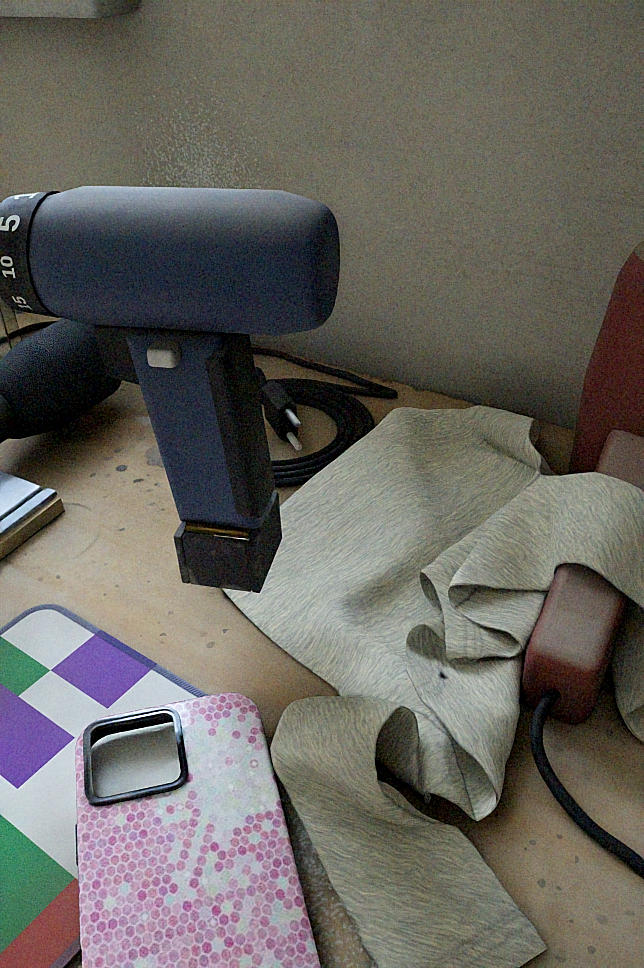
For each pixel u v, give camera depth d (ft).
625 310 1.312
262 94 1.903
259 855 1.031
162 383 1.097
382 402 2.010
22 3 1.962
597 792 1.133
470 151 1.703
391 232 1.910
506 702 1.205
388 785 1.075
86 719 1.257
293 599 1.438
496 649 1.283
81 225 0.975
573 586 1.222
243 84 1.916
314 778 1.120
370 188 1.879
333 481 1.650
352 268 2.024
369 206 1.905
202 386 1.085
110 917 0.970
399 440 1.720
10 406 1.751
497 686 1.234
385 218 1.899
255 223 0.932
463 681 1.262
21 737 1.234
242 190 0.984
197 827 1.063
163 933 0.955
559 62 1.517
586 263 1.693
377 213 1.903
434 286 1.923
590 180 1.600
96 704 1.280
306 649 1.358
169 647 1.386
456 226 1.811
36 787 1.163
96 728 1.186
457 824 1.104
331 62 1.767
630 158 1.538
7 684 1.319
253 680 1.322
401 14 1.629
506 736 1.164
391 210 1.879
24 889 1.040
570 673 1.155
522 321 1.845
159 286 0.969
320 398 2.008
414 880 1.032
